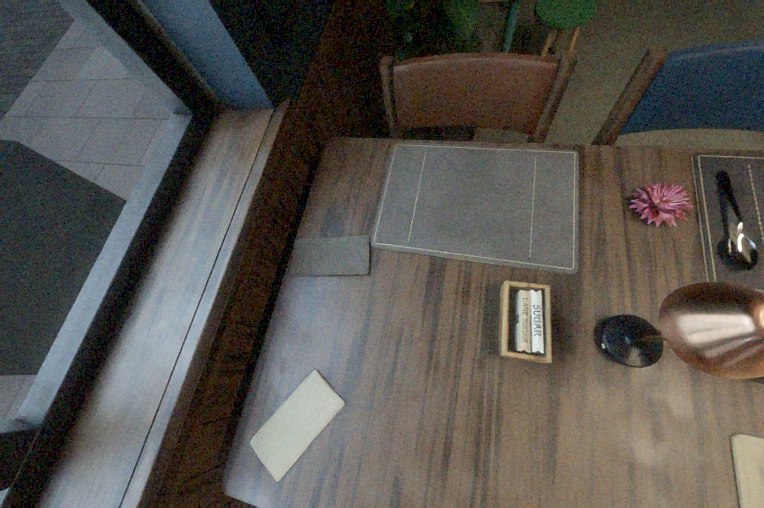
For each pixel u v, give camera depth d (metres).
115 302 0.524
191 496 0.553
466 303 0.550
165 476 0.486
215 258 0.539
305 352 0.578
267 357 0.589
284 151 0.689
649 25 1.581
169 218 0.594
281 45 0.630
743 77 0.538
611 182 0.575
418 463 0.480
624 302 0.501
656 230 0.530
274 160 0.620
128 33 0.489
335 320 0.588
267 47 0.598
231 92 0.628
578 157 0.600
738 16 1.495
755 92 0.554
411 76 0.662
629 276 0.513
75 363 0.478
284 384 0.564
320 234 0.662
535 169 0.609
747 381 0.435
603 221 0.553
